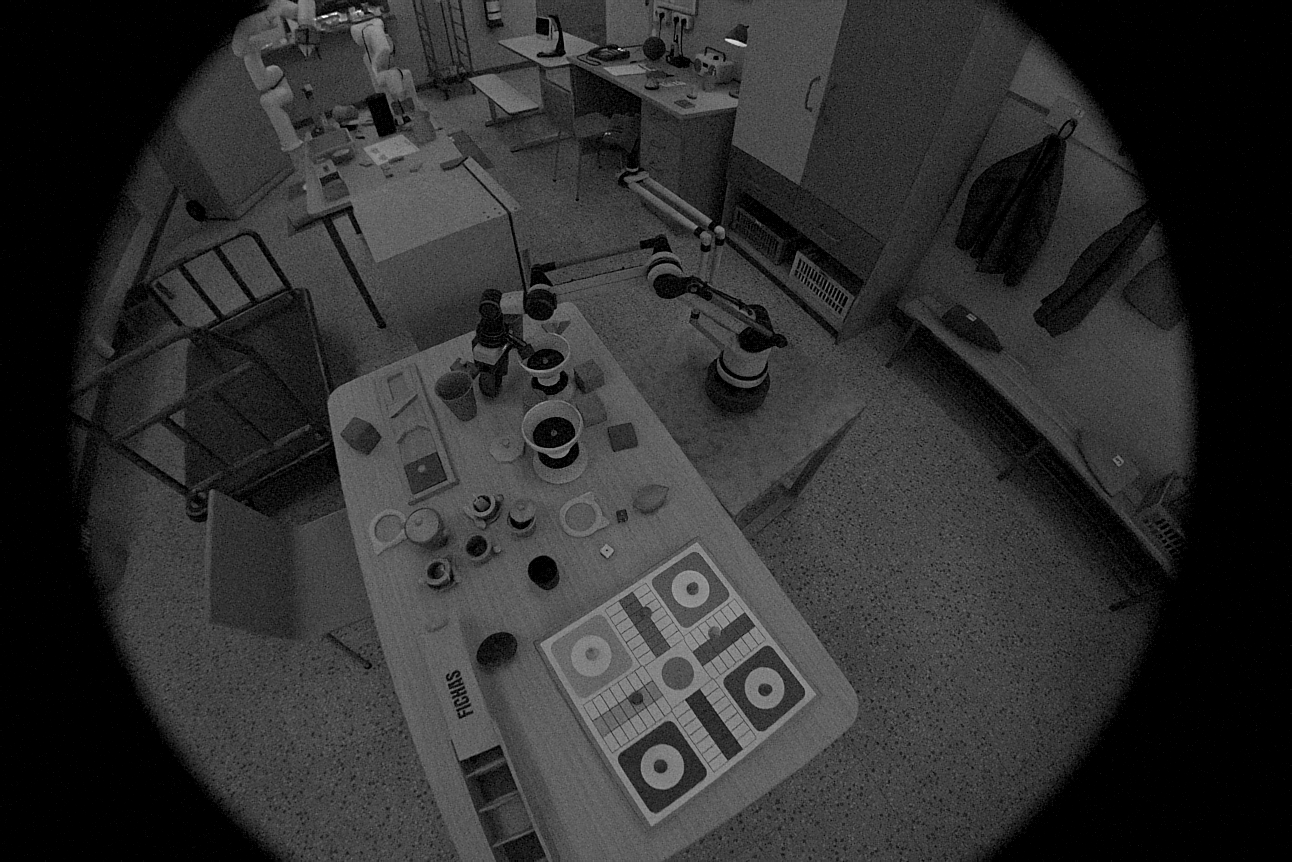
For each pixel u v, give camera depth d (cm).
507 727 67.1
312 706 122.7
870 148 148.7
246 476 137.3
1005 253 153.7
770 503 167.1
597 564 83.3
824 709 68.7
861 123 146.6
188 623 133.2
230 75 248.2
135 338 220.7
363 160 183.7
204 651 128.4
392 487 91.4
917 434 185.2
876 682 130.5
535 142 336.3
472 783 60.2
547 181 303.7
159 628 130.7
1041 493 168.1
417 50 409.8
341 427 99.8
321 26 365.5
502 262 136.6
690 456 102.0
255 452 135.1
